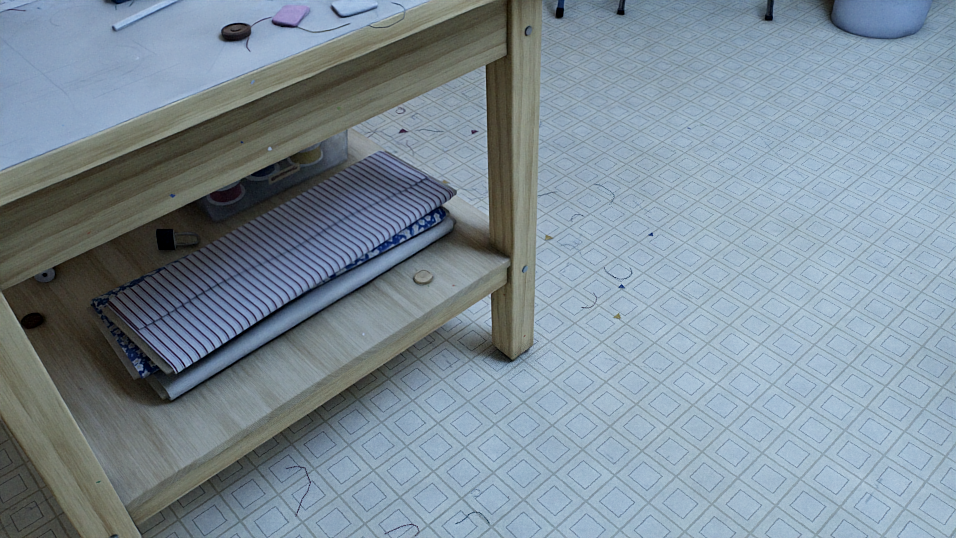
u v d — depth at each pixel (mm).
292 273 1268
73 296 1363
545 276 1770
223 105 814
